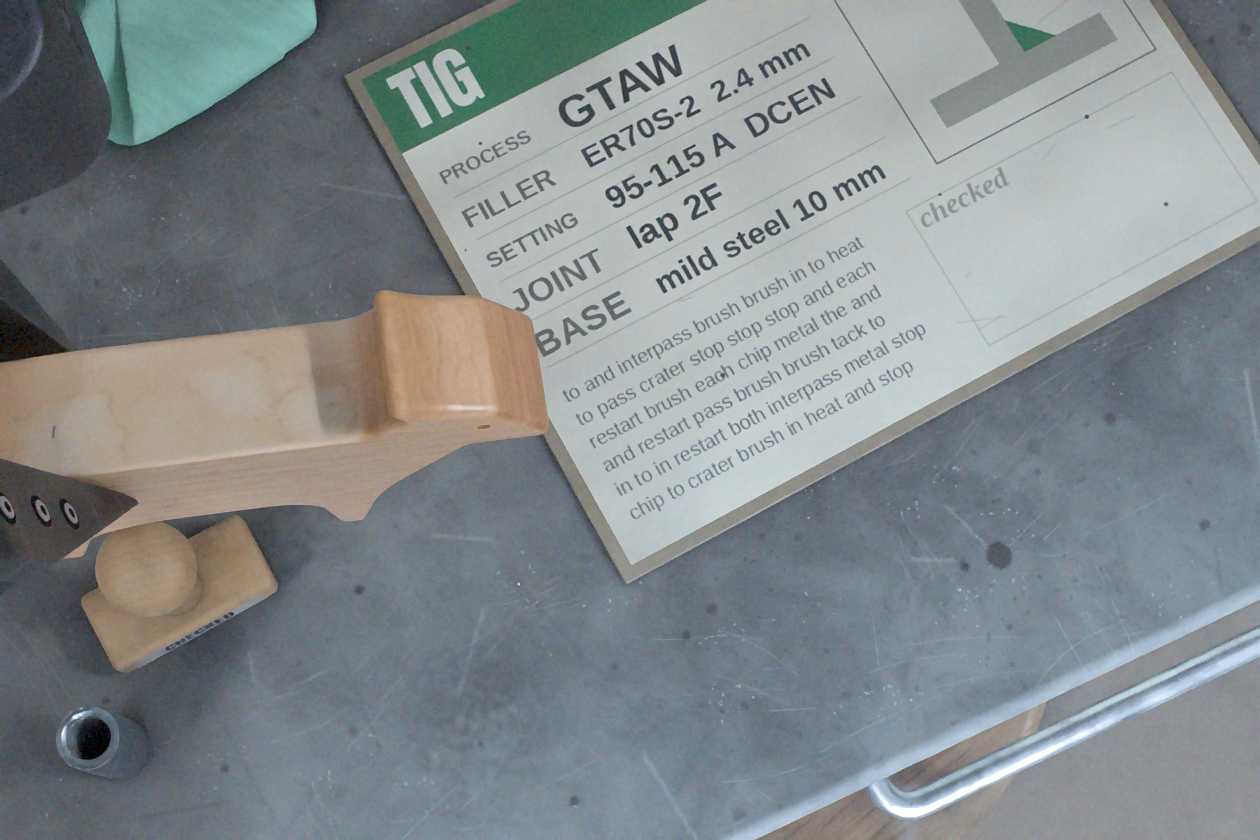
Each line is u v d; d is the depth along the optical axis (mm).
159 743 680
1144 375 717
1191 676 757
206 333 716
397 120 735
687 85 740
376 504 702
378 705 684
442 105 736
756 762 681
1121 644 693
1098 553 700
